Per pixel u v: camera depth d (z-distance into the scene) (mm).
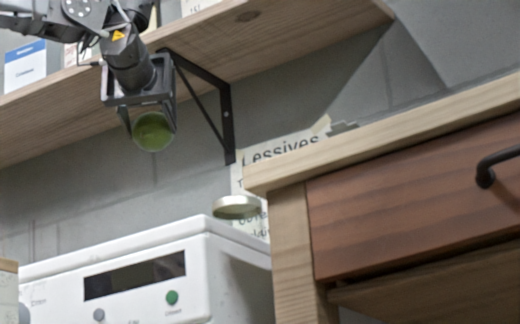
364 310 1130
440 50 1769
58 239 2238
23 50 2321
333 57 1919
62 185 2283
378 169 1077
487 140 1001
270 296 1269
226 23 1863
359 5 1807
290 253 1122
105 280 1279
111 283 1271
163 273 1224
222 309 1187
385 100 1814
